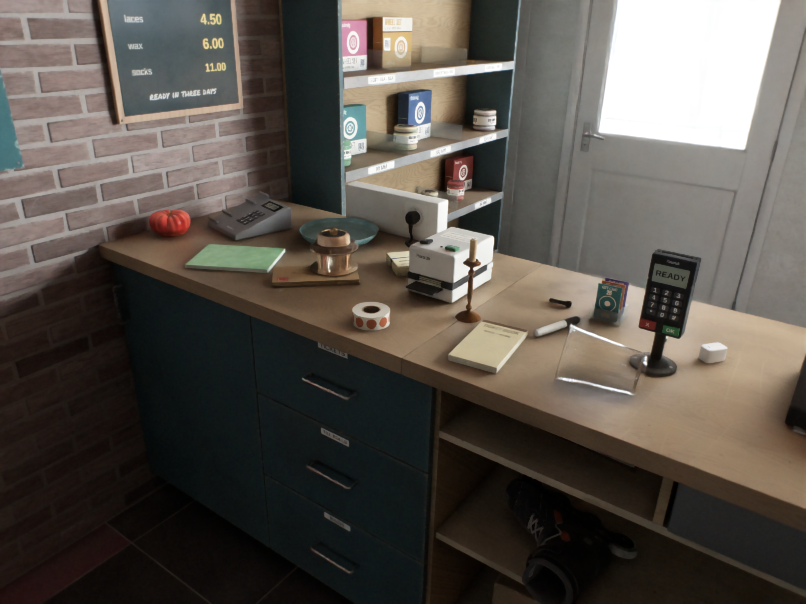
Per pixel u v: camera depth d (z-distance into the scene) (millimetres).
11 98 1597
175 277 1694
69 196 1777
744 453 1042
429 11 2862
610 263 3555
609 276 3590
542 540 1388
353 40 2395
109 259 1867
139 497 2259
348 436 1540
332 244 1640
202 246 1882
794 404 1104
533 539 1495
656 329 1259
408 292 1608
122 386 2082
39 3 1591
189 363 1856
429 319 1470
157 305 1854
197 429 1955
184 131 2021
